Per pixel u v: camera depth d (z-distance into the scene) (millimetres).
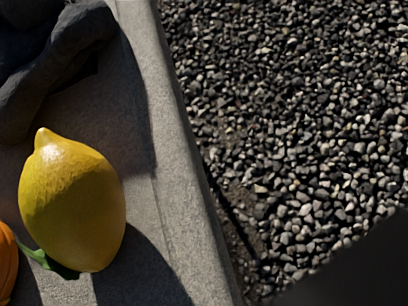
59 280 198
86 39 222
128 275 191
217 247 192
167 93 230
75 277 174
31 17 220
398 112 935
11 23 234
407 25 1042
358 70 1009
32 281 201
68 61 224
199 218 196
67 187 151
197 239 191
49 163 154
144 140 221
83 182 155
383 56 1005
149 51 245
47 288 197
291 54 1077
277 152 974
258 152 988
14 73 215
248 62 1102
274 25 1131
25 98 213
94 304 188
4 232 199
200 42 1169
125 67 244
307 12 1118
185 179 205
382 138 918
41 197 148
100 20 231
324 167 928
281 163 962
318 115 982
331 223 878
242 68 1088
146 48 246
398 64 985
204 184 213
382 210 852
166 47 262
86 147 179
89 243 157
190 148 218
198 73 1114
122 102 233
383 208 853
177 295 182
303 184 934
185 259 188
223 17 1182
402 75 972
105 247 165
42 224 149
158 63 240
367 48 1035
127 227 201
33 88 215
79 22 216
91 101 239
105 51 254
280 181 935
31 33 226
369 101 979
